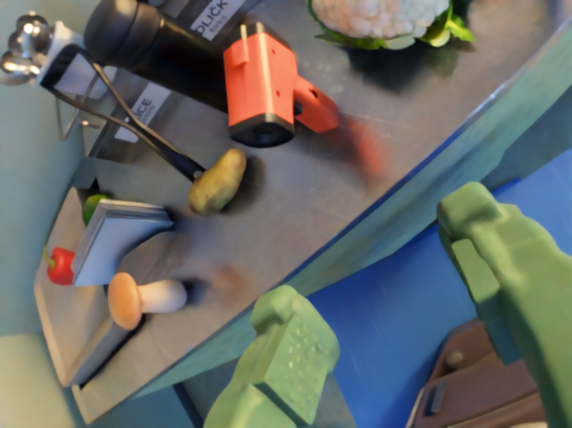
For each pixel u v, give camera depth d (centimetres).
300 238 36.7
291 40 39.2
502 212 6.8
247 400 7.2
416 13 23.9
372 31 26.6
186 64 26.2
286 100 23.3
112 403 58.9
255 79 21.8
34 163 61.7
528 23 23.9
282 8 40.5
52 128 58.5
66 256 55.1
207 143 45.8
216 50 28.7
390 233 62.9
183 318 46.3
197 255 45.3
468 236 6.9
